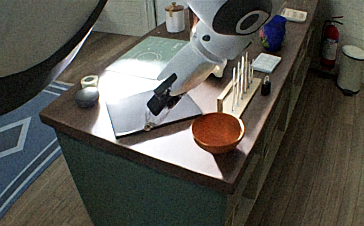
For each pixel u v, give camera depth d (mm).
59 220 1662
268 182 1830
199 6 404
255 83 940
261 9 396
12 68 60
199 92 938
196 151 741
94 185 1020
